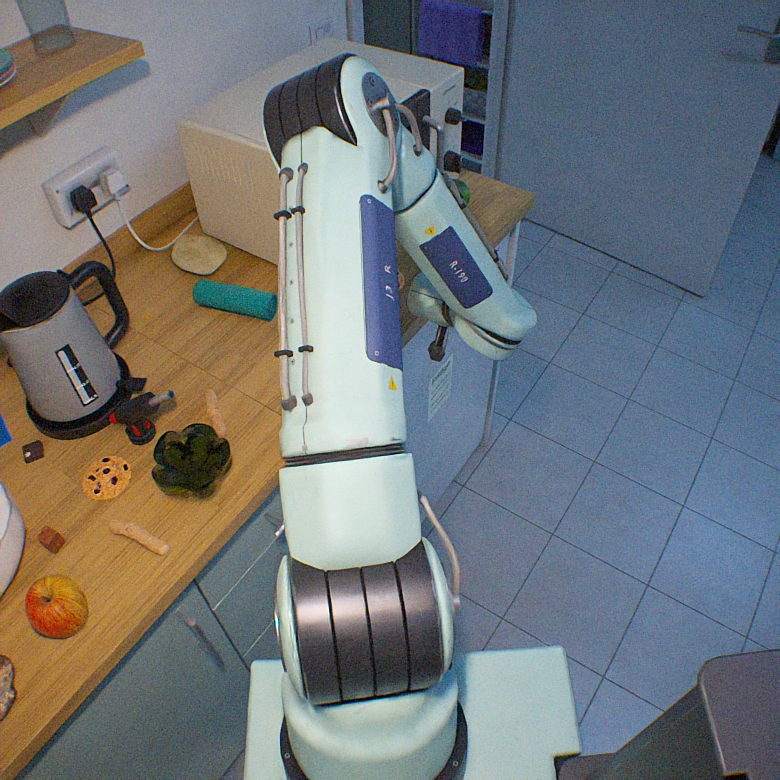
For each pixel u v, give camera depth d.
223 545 0.915
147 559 0.870
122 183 1.143
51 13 0.954
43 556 0.873
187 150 1.163
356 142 0.514
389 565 0.461
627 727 1.518
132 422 0.965
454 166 1.324
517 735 0.593
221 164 1.132
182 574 0.856
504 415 2.158
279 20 1.370
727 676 0.311
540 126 2.498
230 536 0.921
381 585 0.450
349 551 0.453
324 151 0.503
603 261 2.655
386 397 0.482
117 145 1.178
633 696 1.566
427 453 1.624
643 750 0.385
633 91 2.162
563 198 2.645
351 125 0.511
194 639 1.019
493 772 0.572
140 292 1.226
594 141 2.388
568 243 2.735
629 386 2.221
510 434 2.109
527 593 1.762
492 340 0.802
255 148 1.054
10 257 1.089
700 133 2.100
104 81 1.092
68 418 0.983
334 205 0.495
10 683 0.731
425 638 0.442
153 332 1.154
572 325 2.418
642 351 2.325
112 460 0.962
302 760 0.516
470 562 1.829
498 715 0.606
